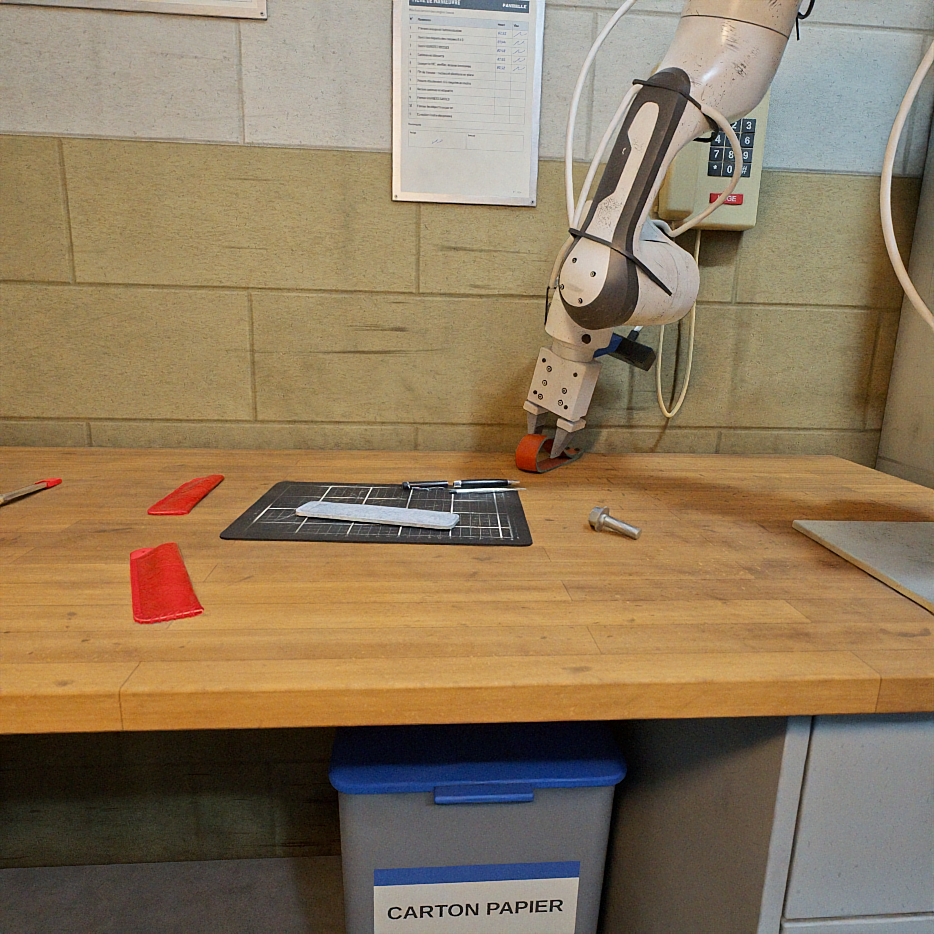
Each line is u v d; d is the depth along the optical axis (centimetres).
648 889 74.7
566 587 54.8
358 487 83.1
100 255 98.1
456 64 95.8
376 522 68.3
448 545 64.0
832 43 99.7
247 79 94.5
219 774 118.3
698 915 61.7
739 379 109.9
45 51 91.8
